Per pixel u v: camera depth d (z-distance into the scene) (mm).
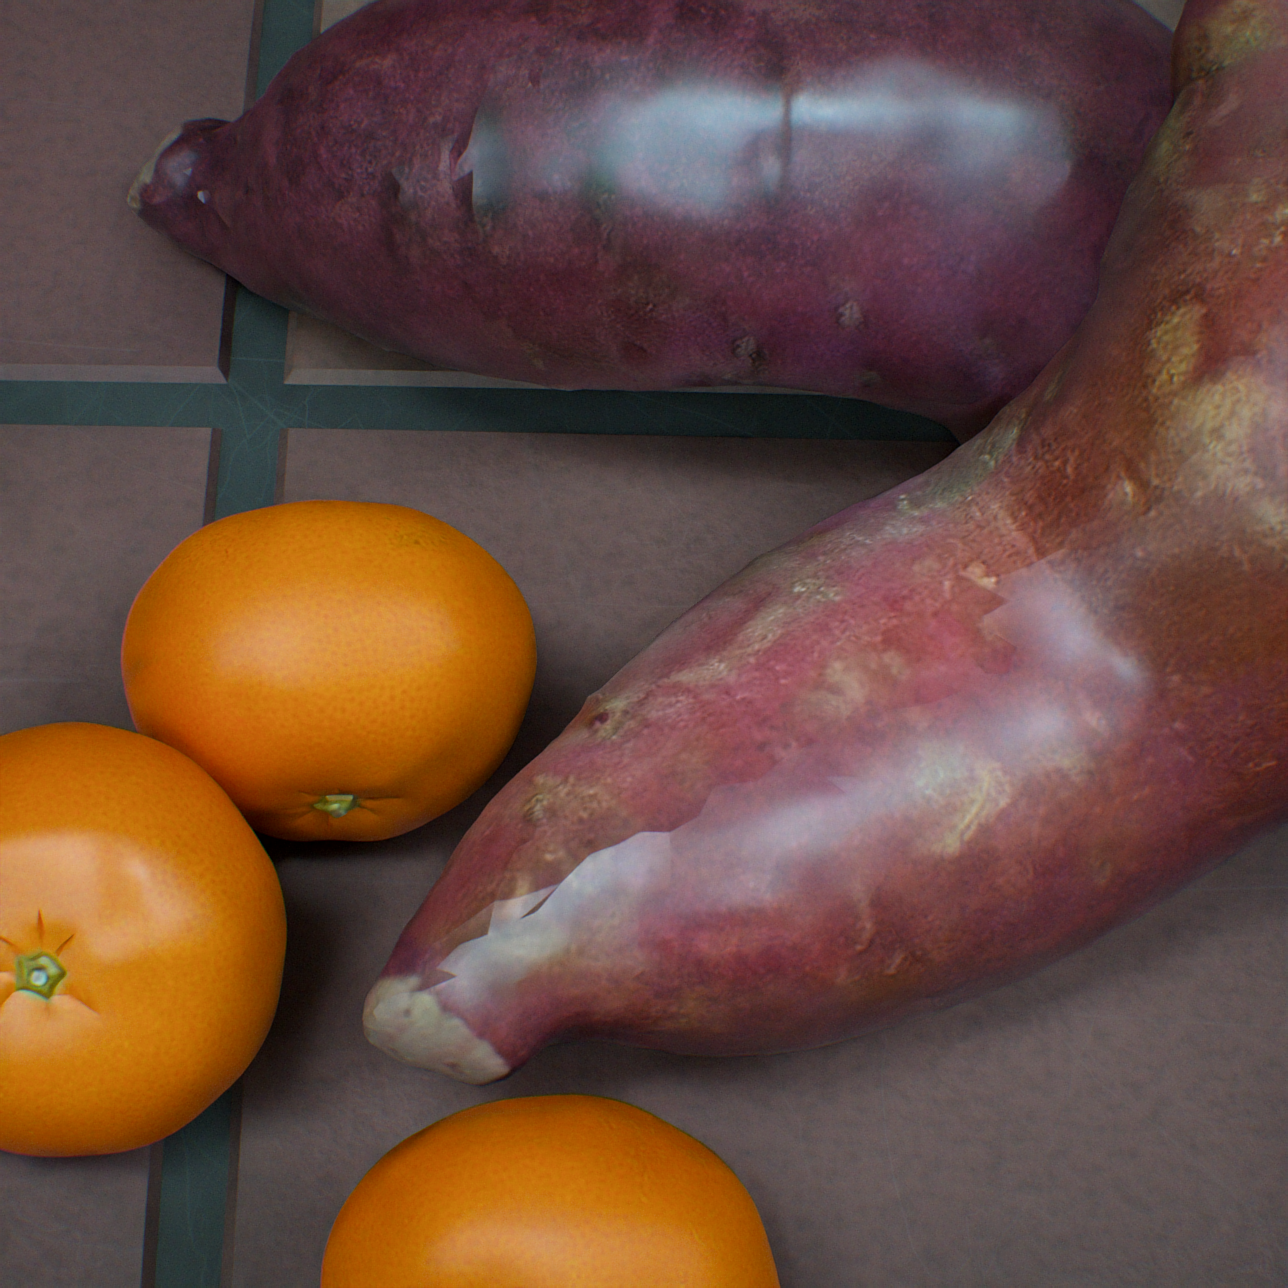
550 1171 322
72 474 435
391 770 370
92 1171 373
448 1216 322
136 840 348
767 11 386
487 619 371
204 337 450
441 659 365
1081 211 392
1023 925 354
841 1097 384
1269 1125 384
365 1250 328
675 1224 322
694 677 353
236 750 366
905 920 346
